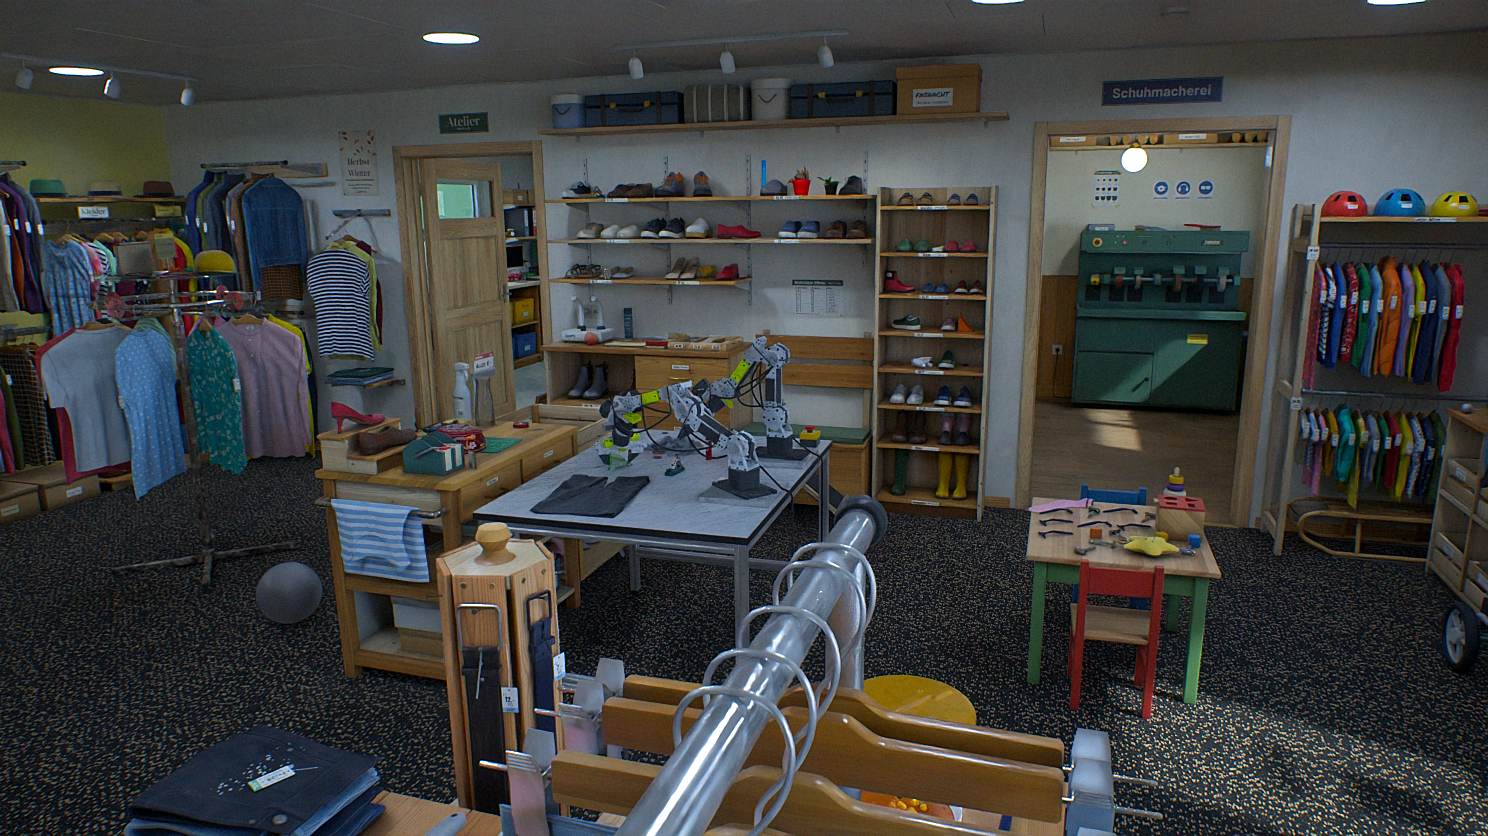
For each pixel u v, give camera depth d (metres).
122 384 3.928
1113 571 3.097
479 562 1.357
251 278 6.073
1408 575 4.333
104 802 2.766
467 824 1.249
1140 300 7.938
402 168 6.151
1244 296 7.824
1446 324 4.177
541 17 3.831
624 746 0.580
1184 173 7.770
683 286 5.720
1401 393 4.442
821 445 3.787
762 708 0.389
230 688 3.436
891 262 5.275
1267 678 3.420
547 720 1.383
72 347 4.083
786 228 5.146
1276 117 4.562
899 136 5.145
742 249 5.556
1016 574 4.420
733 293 5.631
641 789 0.506
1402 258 4.532
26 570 4.589
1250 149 7.584
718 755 0.348
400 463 3.418
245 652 3.718
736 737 0.362
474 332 6.969
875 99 4.880
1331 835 2.561
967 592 4.224
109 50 4.381
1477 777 2.803
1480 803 2.680
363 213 6.273
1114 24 4.107
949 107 4.788
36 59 4.468
